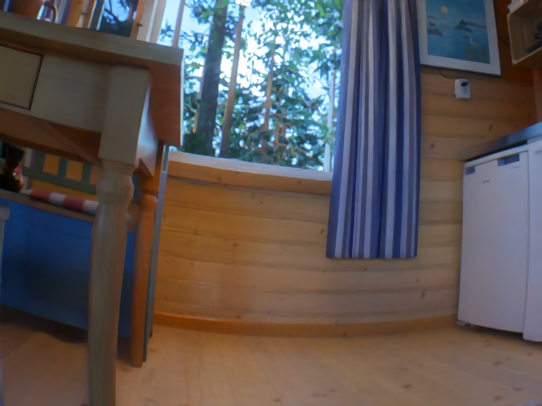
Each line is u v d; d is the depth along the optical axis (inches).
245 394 33.78
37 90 24.05
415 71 85.81
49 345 34.14
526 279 54.90
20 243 40.84
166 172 62.15
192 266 63.55
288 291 65.46
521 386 32.20
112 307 19.54
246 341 55.99
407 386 37.49
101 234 21.11
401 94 83.59
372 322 65.75
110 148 23.37
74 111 24.26
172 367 38.61
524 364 39.52
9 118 28.93
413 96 82.45
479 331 61.52
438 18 96.29
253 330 60.35
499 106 91.72
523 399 28.47
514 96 93.85
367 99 80.83
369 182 73.19
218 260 65.16
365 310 66.61
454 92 90.31
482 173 73.98
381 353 52.51
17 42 24.81
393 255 67.19
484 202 70.95
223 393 33.23
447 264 73.82
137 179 61.15
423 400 32.64
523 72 97.36
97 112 24.67
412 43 87.74
